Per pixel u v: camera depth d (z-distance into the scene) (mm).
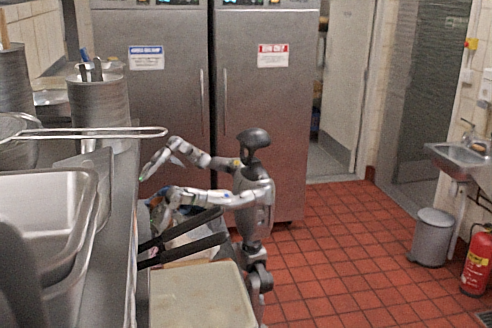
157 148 2862
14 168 459
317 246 3214
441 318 2523
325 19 4864
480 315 2559
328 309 2593
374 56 3928
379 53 3860
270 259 3052
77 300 318
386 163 3964
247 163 1663
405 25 3513
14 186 381
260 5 2652
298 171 3169
